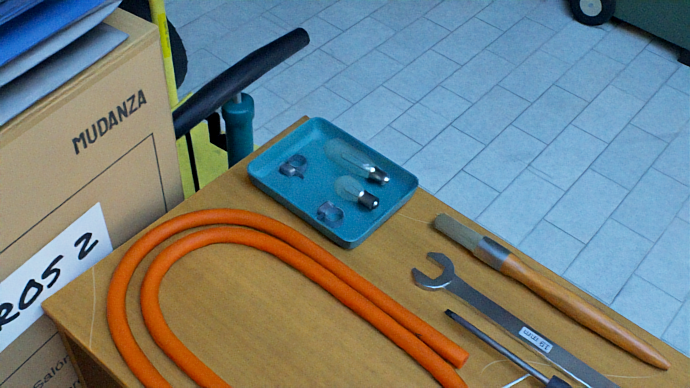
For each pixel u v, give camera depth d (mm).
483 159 1594
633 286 1391
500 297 653
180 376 583
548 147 1633
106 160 612
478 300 642
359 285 635
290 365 595
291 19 1892
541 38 1908
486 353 614
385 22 1911
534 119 1693
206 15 1879
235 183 723
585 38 1921
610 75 1822
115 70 570
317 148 759
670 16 1818
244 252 668
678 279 1410
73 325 607
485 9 1981
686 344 1314
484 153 1607
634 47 1908
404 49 1839
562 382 578
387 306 622
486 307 637
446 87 1750
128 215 677
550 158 1610
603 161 1614
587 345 626
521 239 1450
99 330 605
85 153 585
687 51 1844
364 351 608
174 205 738
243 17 1884
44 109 525
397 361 604
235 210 681
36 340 644
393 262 671
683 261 1440
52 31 501
